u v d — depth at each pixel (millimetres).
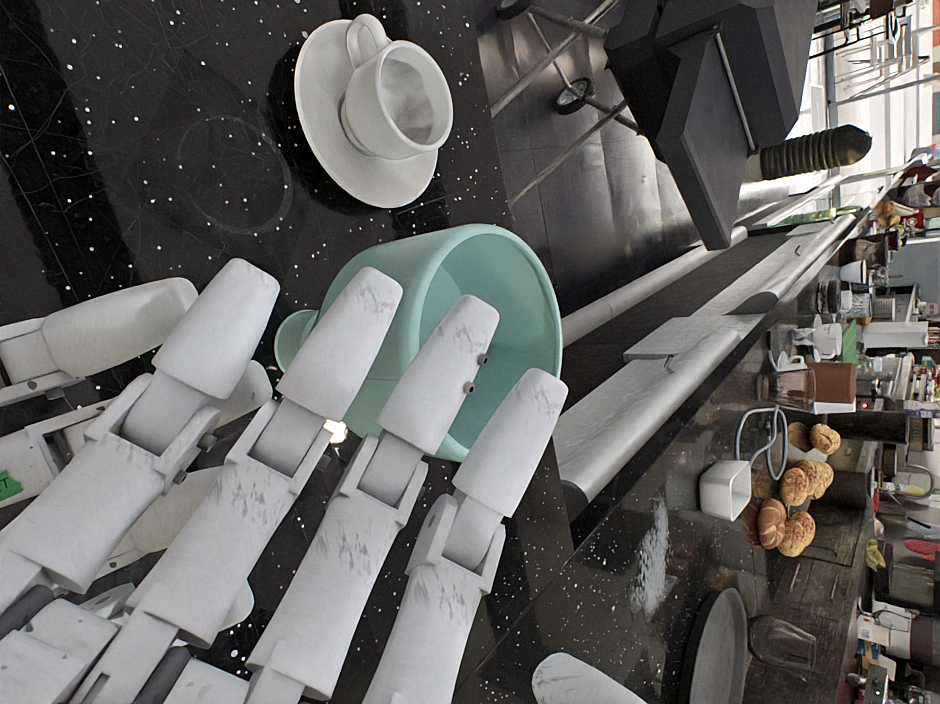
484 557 103
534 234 2095
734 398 977
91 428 83
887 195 3197
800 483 1204
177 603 76
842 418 1657
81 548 75
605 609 618
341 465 347
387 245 231
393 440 104
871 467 3187
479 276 273
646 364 1264
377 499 98
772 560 1205
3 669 59
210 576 80
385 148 321
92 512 77
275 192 311
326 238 336
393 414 103
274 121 310
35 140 229
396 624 94
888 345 2329
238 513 86
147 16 260
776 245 2556
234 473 90
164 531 107
